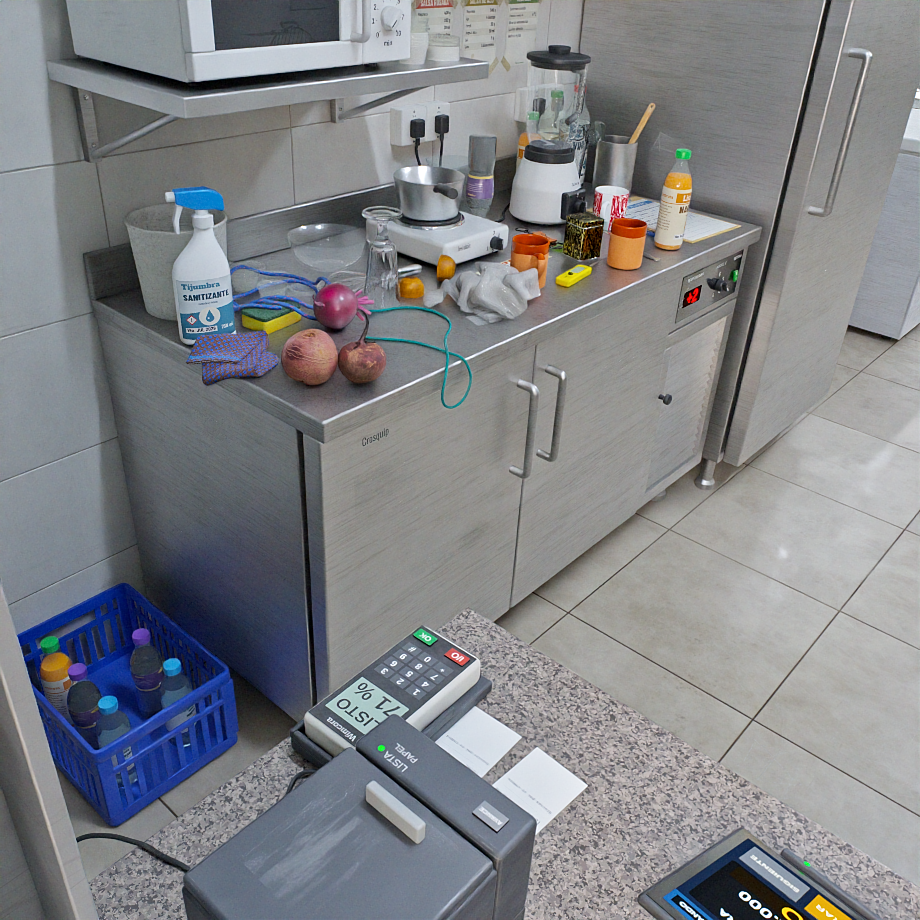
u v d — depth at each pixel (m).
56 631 1.954
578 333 1.854
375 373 1.426
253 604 1.738
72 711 1.773
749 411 2.609
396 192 1.981
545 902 0.687
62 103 1.538
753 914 0.616
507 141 2.476
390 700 0.792
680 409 2.479
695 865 0.648
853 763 1.949
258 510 1.585
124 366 1.728
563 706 0.857
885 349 3.893
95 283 1.687
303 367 1.399
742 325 2.521
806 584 2.473
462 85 2.259
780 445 3.129
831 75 2.130
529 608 2.333
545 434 1.912
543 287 1.872
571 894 0.693
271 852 0.569
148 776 1.815
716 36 2.273
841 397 3.472
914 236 3.708
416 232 1.945
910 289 3.795
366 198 2.128
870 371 3.691
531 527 2.028
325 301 1.587
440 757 0.641
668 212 2.074
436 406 1.575
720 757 1.946
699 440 2.650
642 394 2.206
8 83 1.462
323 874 0.558
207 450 1.629
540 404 1.847
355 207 2.112
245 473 1.567
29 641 1.876
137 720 1.936
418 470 1.608
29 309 1.633
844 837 1.789
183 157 1.750
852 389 3.538
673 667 2.173
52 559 1.875
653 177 2.534
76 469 1.836
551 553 2.160
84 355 1.752
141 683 1.875
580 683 0.884
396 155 2.179
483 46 2.259
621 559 2.530
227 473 1.611
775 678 2.158
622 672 2.151
